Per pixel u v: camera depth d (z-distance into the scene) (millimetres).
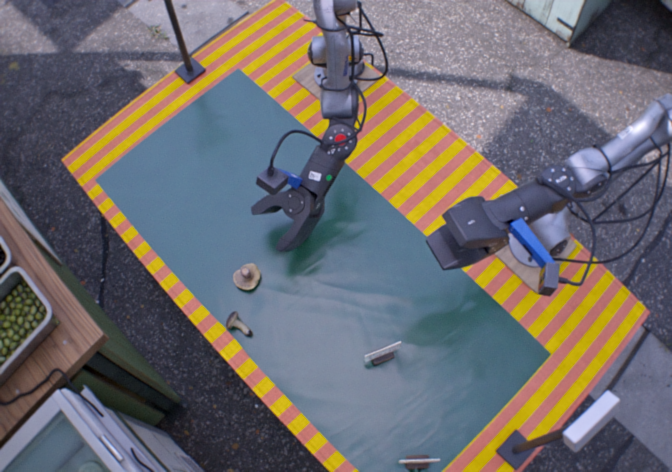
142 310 2152
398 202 1399
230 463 1945
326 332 1290
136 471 1095
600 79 2491
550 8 2432
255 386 1251
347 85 1178
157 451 1458
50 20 2734
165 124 1498
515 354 1258
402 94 1511
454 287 1319
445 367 1254
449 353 1265
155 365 2076
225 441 1973
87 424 1119
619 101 2446
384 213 1389
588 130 2389
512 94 2459
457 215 978
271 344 1283
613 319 1278
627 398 1976
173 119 1503
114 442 1140
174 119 1503
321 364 1265
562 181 1032
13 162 2415
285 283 1333
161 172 1446
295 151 1455
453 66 2518
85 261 2230
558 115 2418
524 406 1216
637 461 1882
